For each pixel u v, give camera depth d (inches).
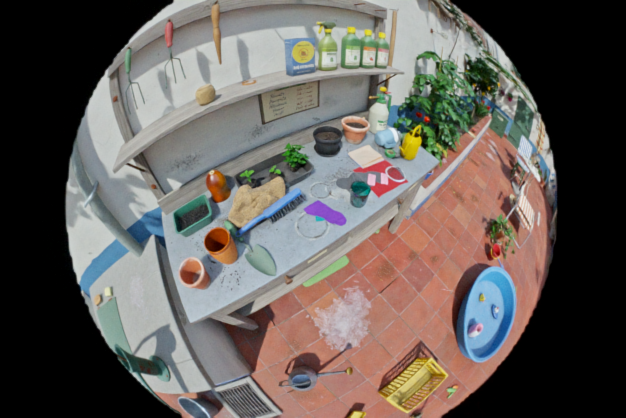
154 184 26.54
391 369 37.56
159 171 27.30
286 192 34.53
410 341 42.55
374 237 65.48
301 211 32.04
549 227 53.53
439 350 38.18
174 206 31.78
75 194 11.33
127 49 6.32
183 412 16.10
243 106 30.62
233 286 24.28
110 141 16.12
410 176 37.19
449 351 36.79
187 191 32.04
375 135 42.18
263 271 25.55
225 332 43.25
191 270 23.28
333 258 49.56
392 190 34.76
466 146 74.42
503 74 81.83
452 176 85.46
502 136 132.18
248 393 32.23
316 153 41.14
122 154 16.32
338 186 35.15
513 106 100.50
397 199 38.64
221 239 25.87
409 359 38.67
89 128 9.86
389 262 59.54
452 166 73.51
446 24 34.37
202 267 21.75
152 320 21.63
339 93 40.82
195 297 22.66
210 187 30.65
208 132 29.71
